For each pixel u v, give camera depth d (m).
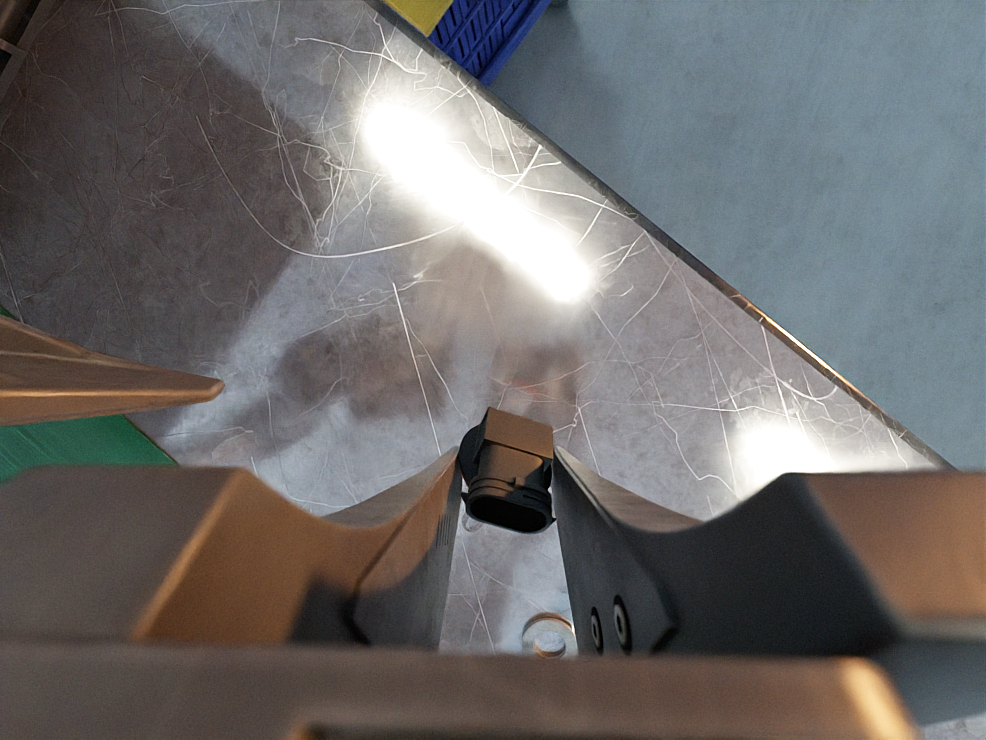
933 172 0.874
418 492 0.087
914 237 0.889
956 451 0.916
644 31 0.921
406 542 0.072
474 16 0.702
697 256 0.949
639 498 0.082
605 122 0.948
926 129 0.869
